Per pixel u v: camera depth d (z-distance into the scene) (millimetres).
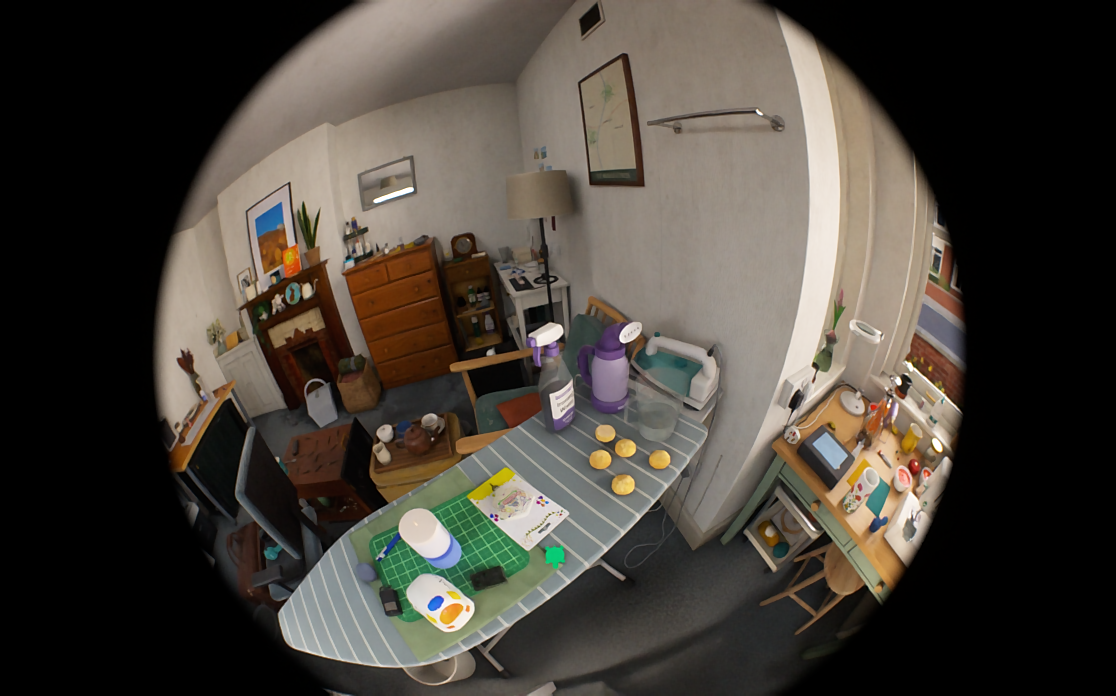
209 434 1004
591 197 1381
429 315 2334
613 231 1286
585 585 1073
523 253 2555
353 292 2000
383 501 1300
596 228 1439
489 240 2639
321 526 1183
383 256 2014
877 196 497
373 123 1668
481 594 388
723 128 517
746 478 891
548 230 2216
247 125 539
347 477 1078
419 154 2013
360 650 226
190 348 1147
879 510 384
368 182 1946
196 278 1204
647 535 1261
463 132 2042
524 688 605
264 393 2130
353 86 987
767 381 666
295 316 2010
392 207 2168
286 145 1214
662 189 867
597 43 746
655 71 601
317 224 1690
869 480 425
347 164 1775
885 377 703
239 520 991
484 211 2490
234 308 1757
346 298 2180
